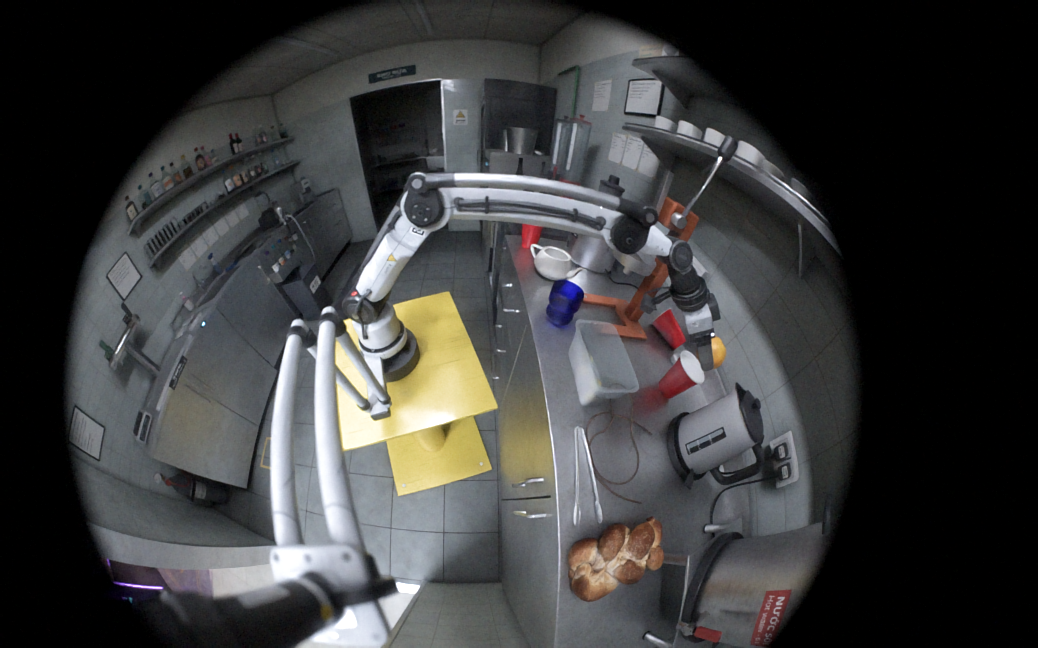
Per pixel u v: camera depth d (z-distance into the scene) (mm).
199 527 518
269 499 1094
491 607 635
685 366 407
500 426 1166
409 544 1040
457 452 1281
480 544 1043
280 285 1433
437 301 708
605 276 691
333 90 624
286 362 170
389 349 492
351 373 582
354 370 587
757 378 246
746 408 194
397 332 493
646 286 452
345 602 62
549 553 375
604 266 657
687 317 224
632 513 332
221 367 920
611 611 235
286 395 150
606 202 147
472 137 1466
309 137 1096
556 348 521
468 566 982
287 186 1488
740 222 170
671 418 423
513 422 835
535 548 466
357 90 727
